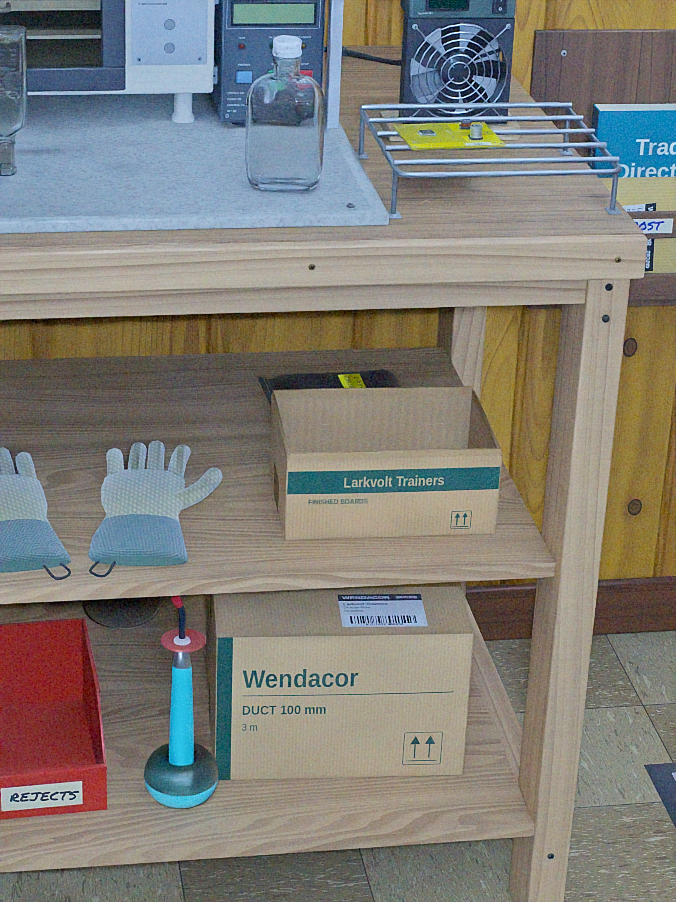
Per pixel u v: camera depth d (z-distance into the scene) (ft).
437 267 6.844
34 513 7.684
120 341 9.329
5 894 8.407
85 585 7.368
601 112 9.060
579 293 7.114
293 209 6.922
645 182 9.111
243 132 7.637
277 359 9.176
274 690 8.096
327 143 7.559
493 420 9.806
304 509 7.666
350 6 8.825
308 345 9.486
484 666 9.204
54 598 7.369
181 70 7.548
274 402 7.975
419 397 8.136
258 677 8.065
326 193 7.076
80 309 6.850
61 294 6.816
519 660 10.144
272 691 8.097
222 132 7.628
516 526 7.878
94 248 6.652
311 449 8.177
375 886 8.545
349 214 6.900
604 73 9.101
